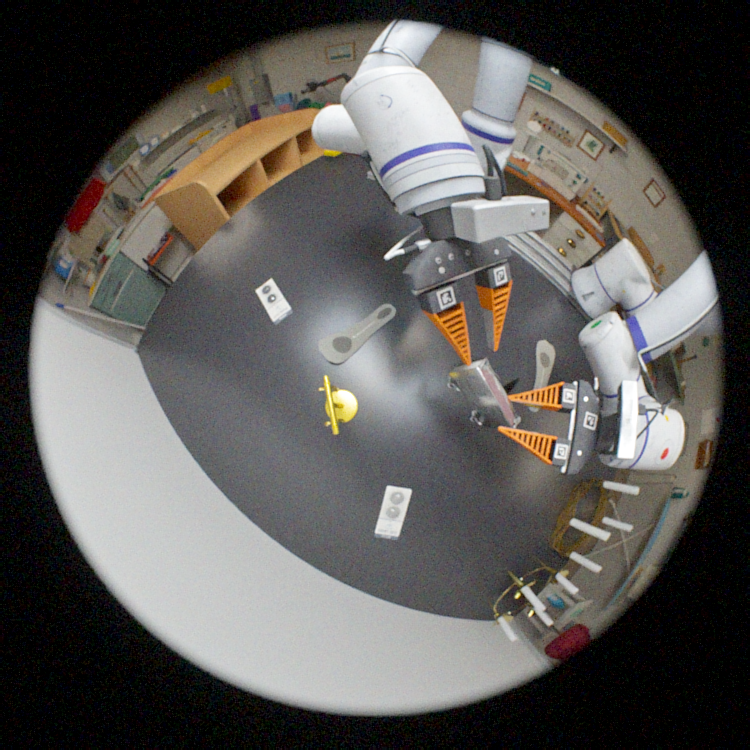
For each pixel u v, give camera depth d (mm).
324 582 341
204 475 412
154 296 1236
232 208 874
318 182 628
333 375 478
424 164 115
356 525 410
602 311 437
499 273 201
